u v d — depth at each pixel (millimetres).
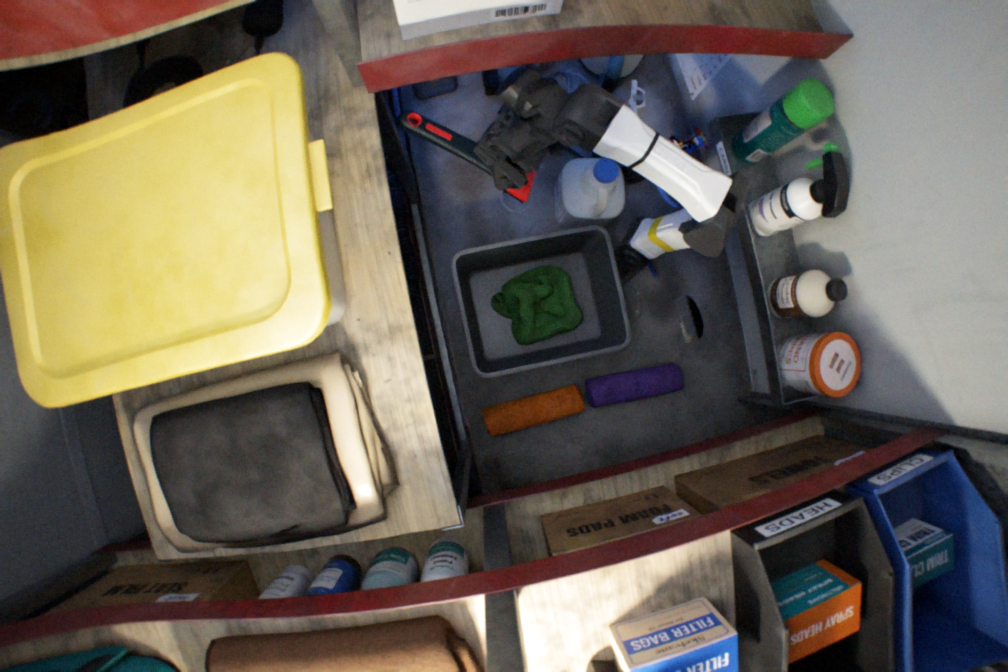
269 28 550
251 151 407
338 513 523
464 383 1062
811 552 507
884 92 484
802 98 559
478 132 1061
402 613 481
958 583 461
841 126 590
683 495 758
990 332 419
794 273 741
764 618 427
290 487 510
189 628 464
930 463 458
